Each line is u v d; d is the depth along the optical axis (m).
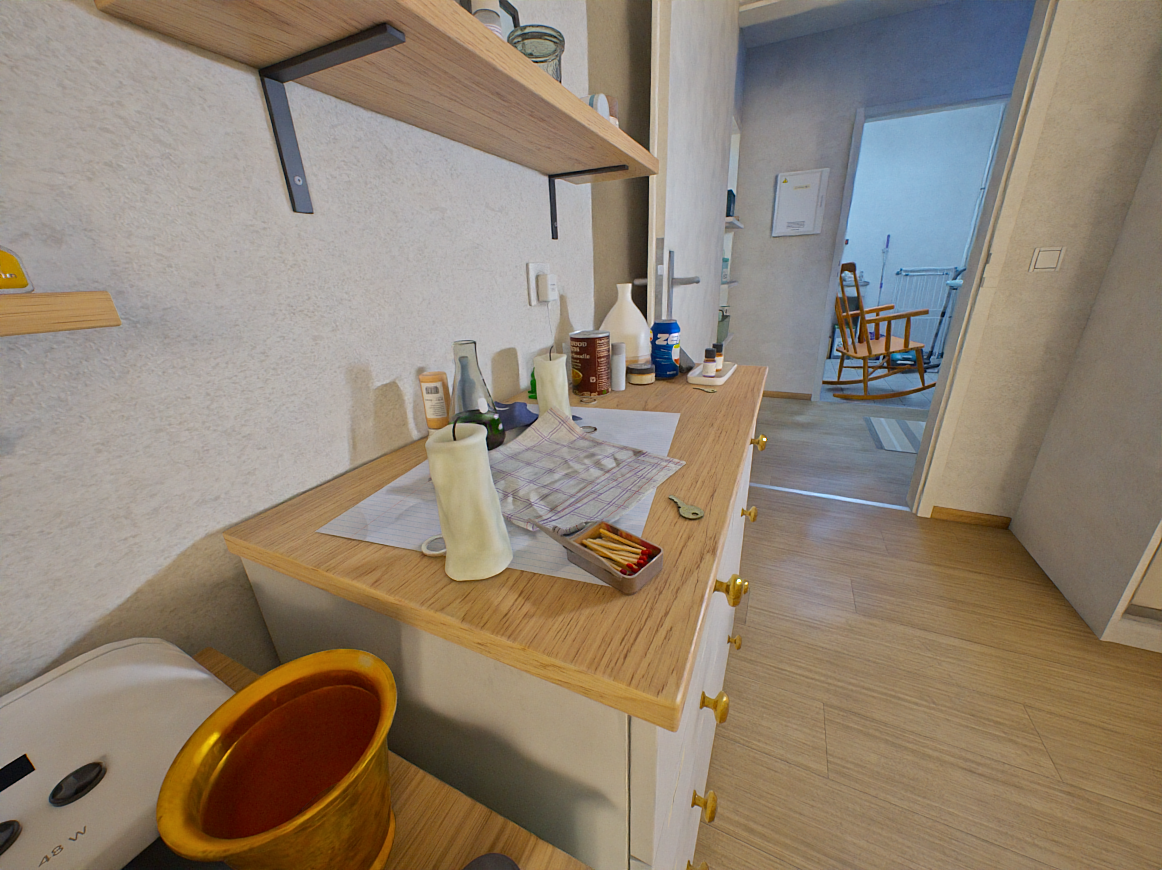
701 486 0.457
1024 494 1.726
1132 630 1.229
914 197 4.678
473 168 0.682
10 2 0.278
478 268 0.720
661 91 0.951
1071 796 0.902
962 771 0.953
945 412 1.742
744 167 3.241
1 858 0.186
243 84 0.396
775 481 2.260
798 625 1.353
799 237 3.243
